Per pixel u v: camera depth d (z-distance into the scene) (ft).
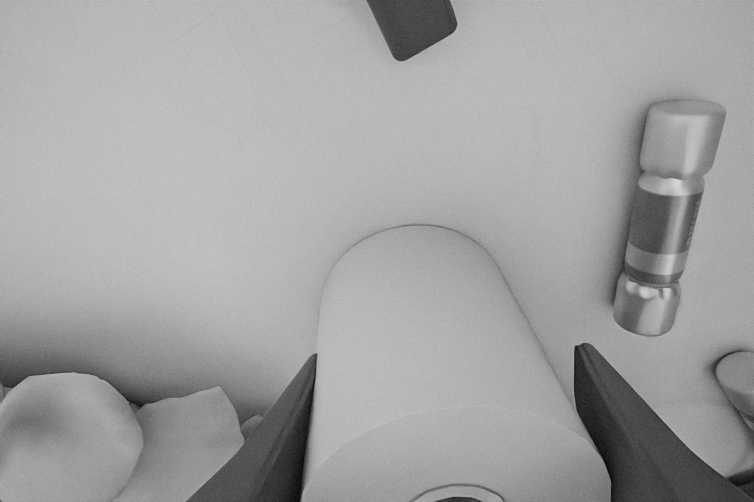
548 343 0.426
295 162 0.339
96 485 0.315
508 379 0.221
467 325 0.253
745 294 0.407
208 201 0.351
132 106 0.317
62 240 0.363
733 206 0.367
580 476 0.226
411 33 0.274
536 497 0.232
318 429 0.240
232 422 0.380
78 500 0.308
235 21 0.295
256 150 0.334
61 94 0.312
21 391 0.320
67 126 0.322
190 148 0.332
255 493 0.209
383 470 0.219
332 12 0.295
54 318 0.396
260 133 0.329
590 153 0.343
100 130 0.324
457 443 0.212
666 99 0.327
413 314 0.264
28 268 0.373
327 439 0.225
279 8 0.293
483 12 0.297
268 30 0.298
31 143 0.327
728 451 0.504
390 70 0.312
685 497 0.178
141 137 0.327
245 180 0.344
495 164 0.345
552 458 0.219
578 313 0.411
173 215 0.356
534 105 0.326
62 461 0.312
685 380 0.453
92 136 0.326
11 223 0.355
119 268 0.376
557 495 0.232
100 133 0.325
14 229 0.357
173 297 0.390
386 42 0.280
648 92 0.324
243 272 0.381
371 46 0.305
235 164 0.339
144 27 0.295
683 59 0.315
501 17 0.299
